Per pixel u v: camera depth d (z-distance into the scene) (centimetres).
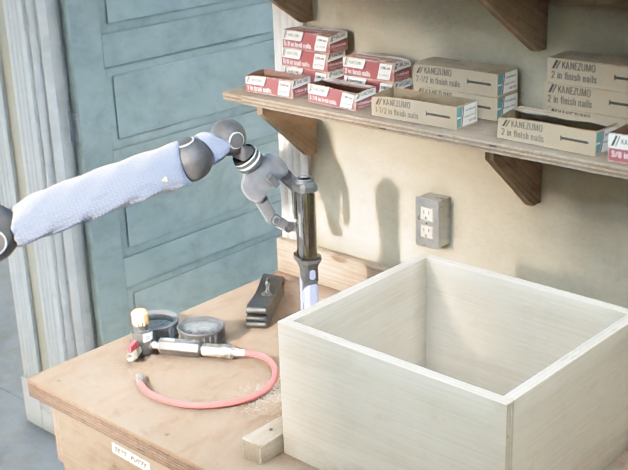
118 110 353.4
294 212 232.9
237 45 385.4
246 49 388.2
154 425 208.0
